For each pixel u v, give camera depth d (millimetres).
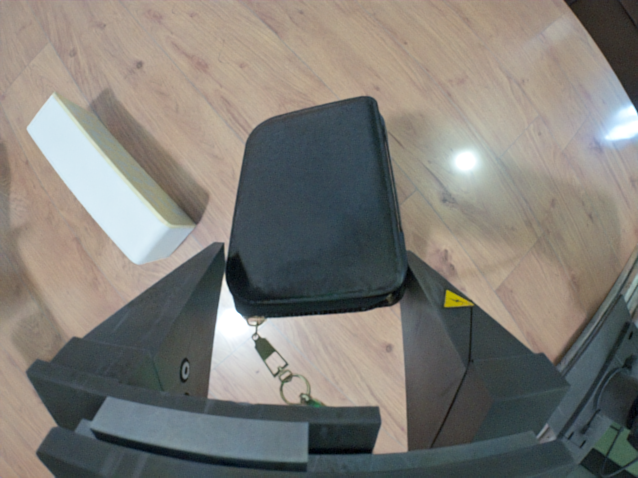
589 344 289
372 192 131
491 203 304
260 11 274
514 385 61
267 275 127
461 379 73
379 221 124
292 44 278
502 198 306
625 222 333
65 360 58
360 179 136
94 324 263
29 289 253
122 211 198
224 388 279
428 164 296
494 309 308
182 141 270
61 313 258
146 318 82
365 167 138
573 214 319
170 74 266
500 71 304
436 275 119
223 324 278
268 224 138
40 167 252
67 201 257
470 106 300
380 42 288
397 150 292
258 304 124
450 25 296
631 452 484
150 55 263
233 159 276
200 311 106
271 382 284
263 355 123
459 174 300
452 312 95
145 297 92
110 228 197
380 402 296
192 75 269
